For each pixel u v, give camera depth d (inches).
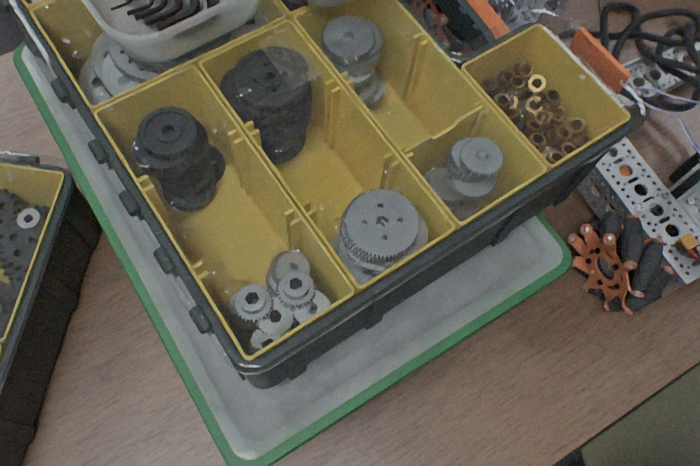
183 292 22.85
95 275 24.31
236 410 19.22
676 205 23.74
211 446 22.11
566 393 23.55
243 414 19.97
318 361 19.85
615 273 23.06
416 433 22.68
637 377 23.95
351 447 22.36
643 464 32.24
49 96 20.86
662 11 29.28
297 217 15.50
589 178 25.00
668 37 28.06
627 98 27.01
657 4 31.39
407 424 22.78
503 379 23.62
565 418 23.19
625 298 23.61
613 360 24.16
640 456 32.67
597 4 31.18
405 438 22.59
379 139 16.47
